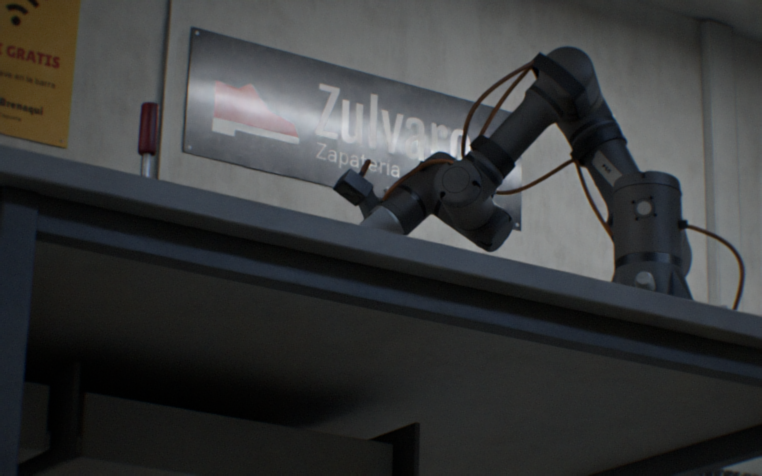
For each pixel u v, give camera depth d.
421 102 5.806
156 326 2.439
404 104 5.772
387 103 5.741
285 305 2.343
